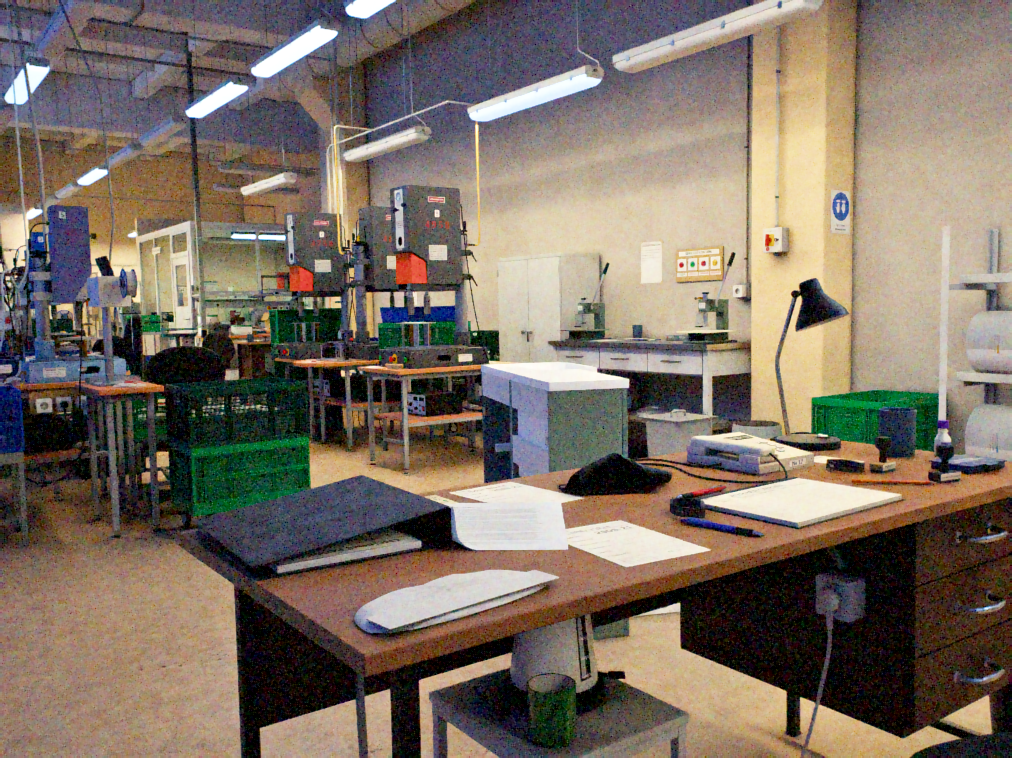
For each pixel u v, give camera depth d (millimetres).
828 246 5009
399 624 941
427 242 6102
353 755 2211
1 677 2753
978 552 1675
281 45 6334
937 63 4691
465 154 8322
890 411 1950
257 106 15256
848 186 5082
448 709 1569
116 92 13967
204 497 4347
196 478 4313
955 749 1252
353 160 7894
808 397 5127
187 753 2245
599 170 6843
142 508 5095
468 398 6832
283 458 4603
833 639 1695
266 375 8285
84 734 2363
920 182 4802
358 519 1286
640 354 5802
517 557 1225
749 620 1856
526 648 1539
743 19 4347
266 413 4495
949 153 4668
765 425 5009
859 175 5086
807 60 4992
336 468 6247
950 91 4645
